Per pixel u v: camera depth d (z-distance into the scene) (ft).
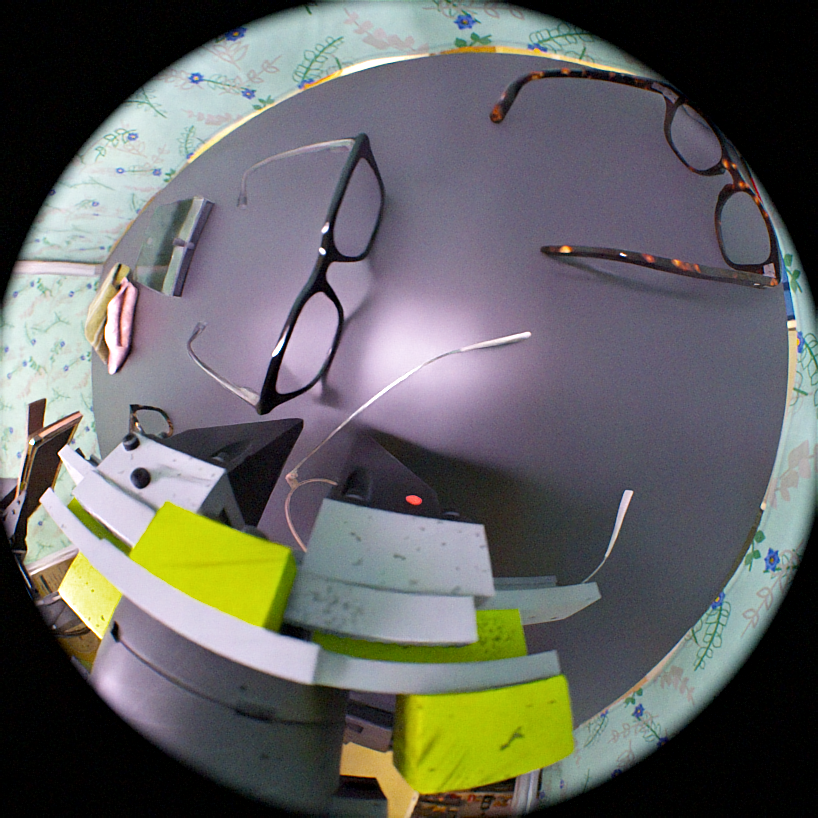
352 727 0.495
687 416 0.290
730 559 0.245
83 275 0.952
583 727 0.398
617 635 0.362
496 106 0.254
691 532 0.296
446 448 0.424
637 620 0.344
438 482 0.437
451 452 0.423
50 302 0.680
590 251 0.249
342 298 0.438
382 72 0.312
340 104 0.364
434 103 0.313
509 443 0.394
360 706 0.610
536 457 0.384
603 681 0.378
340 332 0.441
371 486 0.248
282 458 0.342
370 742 0.568
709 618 0.237
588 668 0.391
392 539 0.182
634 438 0.329
